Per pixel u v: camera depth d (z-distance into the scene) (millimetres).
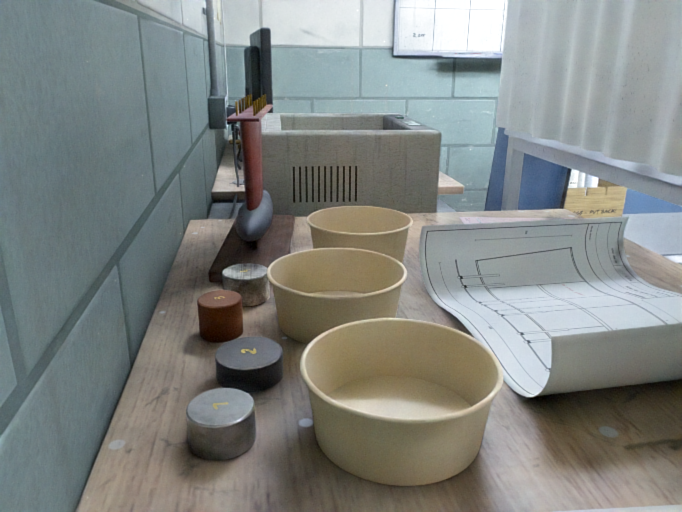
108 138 503
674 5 965
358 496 375
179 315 636
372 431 368
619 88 1075
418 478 382
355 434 376
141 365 532
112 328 488
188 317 632
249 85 1866
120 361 510
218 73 2076
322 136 1065
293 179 1085
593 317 615
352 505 368
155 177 728
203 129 1419
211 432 398
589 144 1205
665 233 3257
